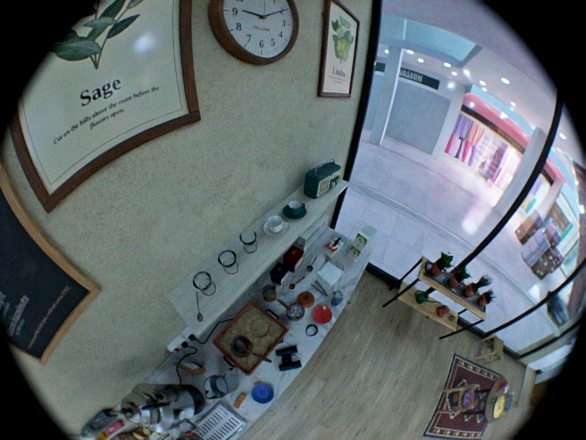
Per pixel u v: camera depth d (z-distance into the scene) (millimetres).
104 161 198
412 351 1412
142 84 181
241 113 432
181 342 634
